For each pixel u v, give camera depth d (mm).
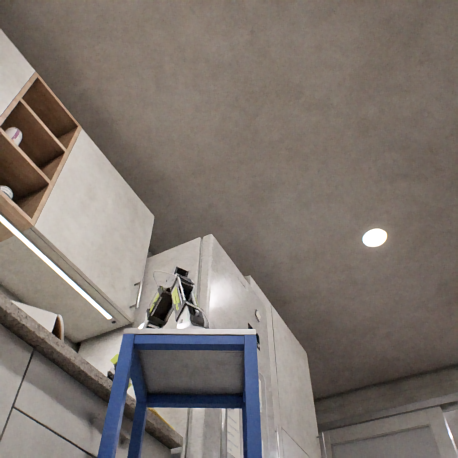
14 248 1698
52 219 1728
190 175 2613
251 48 2144
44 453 1022
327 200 2706
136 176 2625
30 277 1798
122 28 2098
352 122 2377
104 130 2439
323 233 2874
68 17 2072
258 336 2219
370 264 3040
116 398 965
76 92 2304
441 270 3062
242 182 2636
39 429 1033
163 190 2685
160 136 2455
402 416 3645
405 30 2077
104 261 1928
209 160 2545
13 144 1684
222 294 2007
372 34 2092
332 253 2983
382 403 3846
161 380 1217
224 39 2120
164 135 2450
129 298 1995
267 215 2790
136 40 2132
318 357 3738
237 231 2878
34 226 1629
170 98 2314
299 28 2081
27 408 1025
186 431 1493
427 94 2271
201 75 2233
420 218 2779
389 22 2056
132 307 1968
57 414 1093
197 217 2812
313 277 3132
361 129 2402
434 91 2260
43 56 2190
